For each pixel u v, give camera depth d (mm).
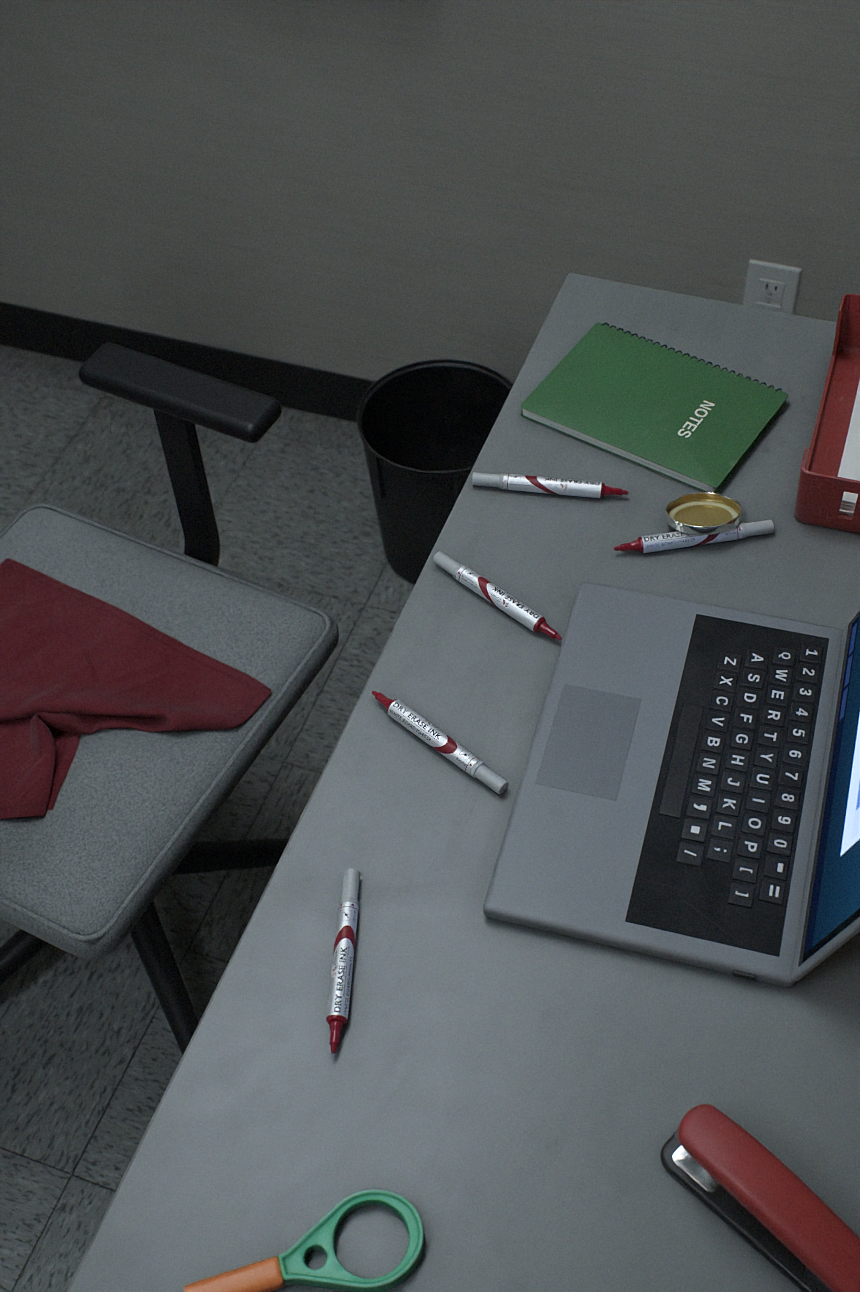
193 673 1587
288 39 2006
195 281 2403
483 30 1896
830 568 1291
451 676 1232
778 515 1333
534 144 1995
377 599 2262
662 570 1297
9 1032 1836
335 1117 998
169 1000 1754
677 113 1889
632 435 1389
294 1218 957
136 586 1664
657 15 1801
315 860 1125
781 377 1450
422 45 1942
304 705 2139
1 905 1433
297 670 1600
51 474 2464
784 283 2014
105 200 2339
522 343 2261
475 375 2195
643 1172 967
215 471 2453
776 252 1989
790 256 1986
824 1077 1002
